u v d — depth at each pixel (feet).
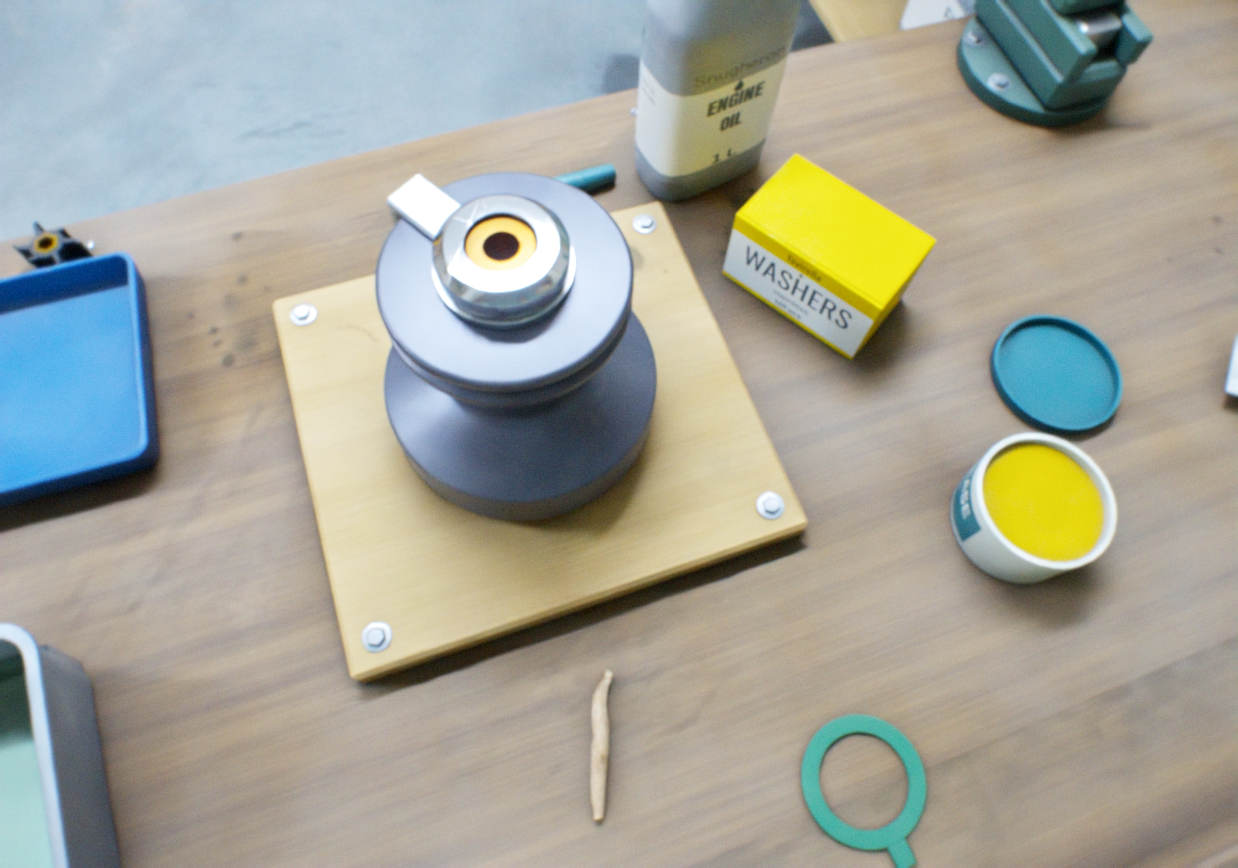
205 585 1.716
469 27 6.572
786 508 1.768
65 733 1.441
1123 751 1.649
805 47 6.629
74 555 1.730
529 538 1.718
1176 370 2.034
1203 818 1.600
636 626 1.719
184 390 1.902
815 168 1.948
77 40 6.364
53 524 1.756
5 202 5.687
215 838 1.519
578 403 1.604
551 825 1.554
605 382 1.640
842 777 1.610
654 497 1.767
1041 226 2.207
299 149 5.980
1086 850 1.569
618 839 1.549
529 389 1.347
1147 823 1.593
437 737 1.612
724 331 2.027
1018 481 1.742
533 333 1.325
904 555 1.806
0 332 1.928
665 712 1.649
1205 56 2.522
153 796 1.544
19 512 1.764
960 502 1.784
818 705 1.666
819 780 1.606
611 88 6.345
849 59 2.442
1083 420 1.953
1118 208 2.246
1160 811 1.603
